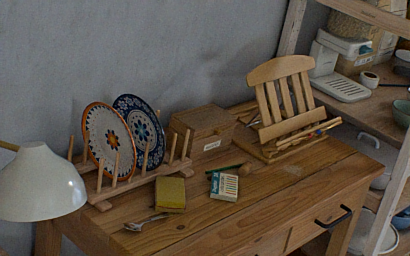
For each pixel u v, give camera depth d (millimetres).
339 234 1867
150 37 1568
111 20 1450
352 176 1697
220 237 1363
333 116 2406
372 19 1762
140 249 1281
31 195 938
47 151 978
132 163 1376
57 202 949
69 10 1351
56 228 1524
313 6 2058
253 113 1919
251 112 1922
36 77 1366
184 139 1591
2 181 956
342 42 1942
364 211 2274
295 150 1742
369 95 2030
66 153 1534
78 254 1741
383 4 2122
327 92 1994
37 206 938
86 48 1433
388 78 2222
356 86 2058
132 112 1477
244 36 1854
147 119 1446
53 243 1540
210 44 1754
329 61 2069
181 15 1615
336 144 1842
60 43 1373
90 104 1404
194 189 1504
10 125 1373
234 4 1753
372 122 1877
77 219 1426
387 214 1858
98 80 1504
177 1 1582
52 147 1492
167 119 1763
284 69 1742
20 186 940
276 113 1711
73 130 1517
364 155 1815
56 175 959
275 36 1973
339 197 1629
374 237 1905
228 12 1750
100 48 1464
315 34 2146
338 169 1716
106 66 1503
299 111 1785
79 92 1477
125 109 1489
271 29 1940
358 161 1777
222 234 1374
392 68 2320
